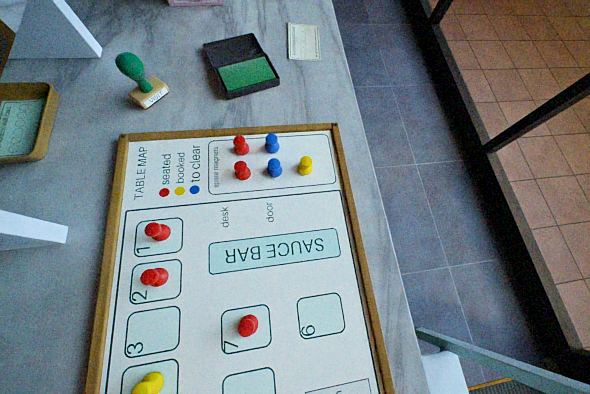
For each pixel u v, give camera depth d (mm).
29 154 299
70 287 274
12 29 238
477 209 1347
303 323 282
